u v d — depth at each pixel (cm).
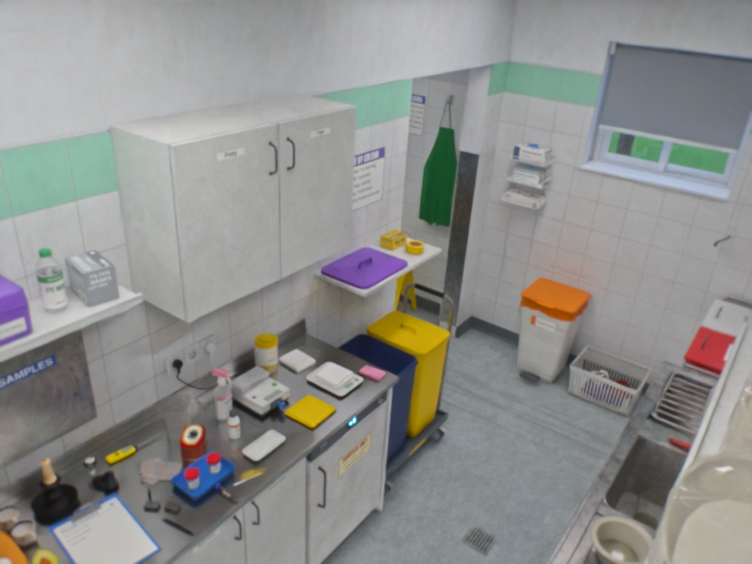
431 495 349.6
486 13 379.4
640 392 438.5
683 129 379.6
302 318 321.7
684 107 375.2
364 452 296.7
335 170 253.2
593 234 428.8
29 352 200.9
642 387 434.3
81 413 224.8
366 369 296.2
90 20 187.1
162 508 217.5
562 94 408.8
